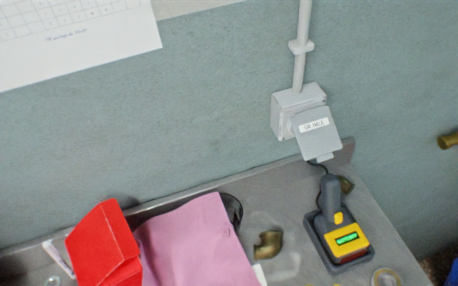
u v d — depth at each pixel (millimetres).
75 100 550
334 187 722
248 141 754
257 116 711
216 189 798
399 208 1287
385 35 677
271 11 559
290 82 678
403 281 746
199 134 691
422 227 1516
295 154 843
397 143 967
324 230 760
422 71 790
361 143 907
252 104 684
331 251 742
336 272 738
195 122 666
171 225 742
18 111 531
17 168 601
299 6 570
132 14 488
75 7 458
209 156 745
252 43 588
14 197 643
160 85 584
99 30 488
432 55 764
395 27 672
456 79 855
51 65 499
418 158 1069
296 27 596
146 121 625
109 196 726
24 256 732
